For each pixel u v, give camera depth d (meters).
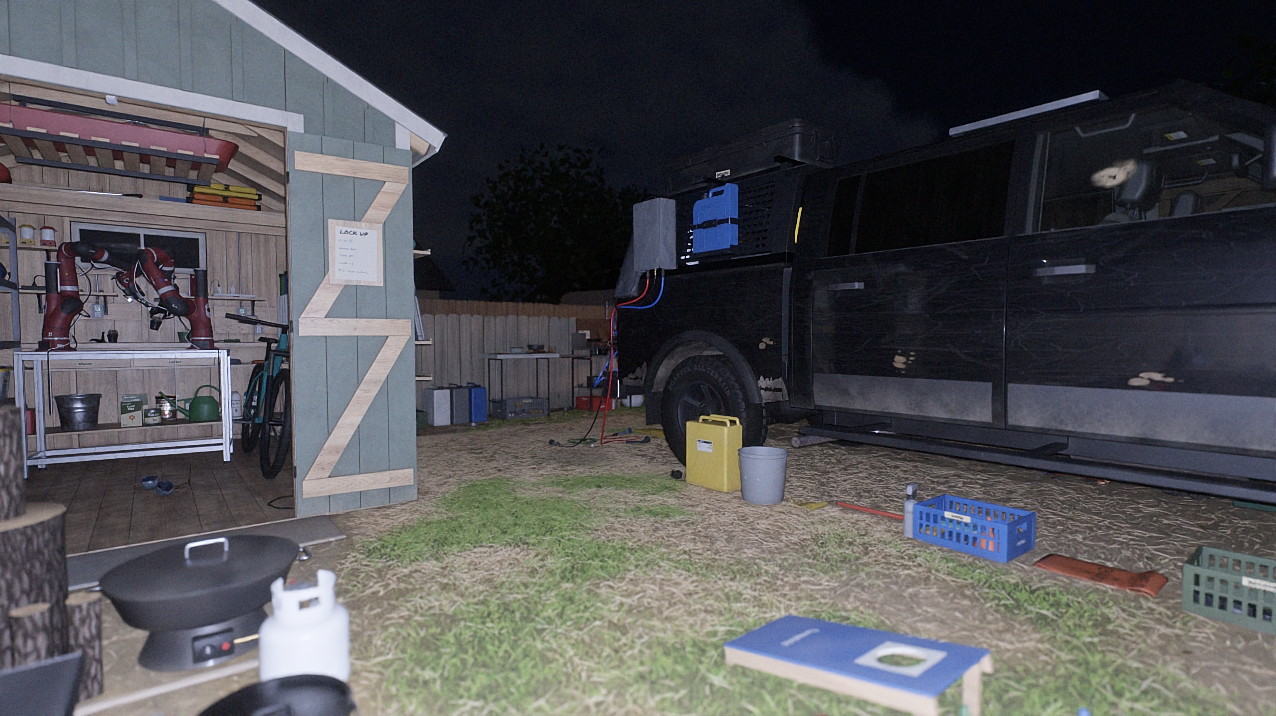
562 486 3.857
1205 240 2.167
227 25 2.920
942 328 2.891
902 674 1.419
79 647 1.573
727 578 2.390
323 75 3.183
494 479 3.986
